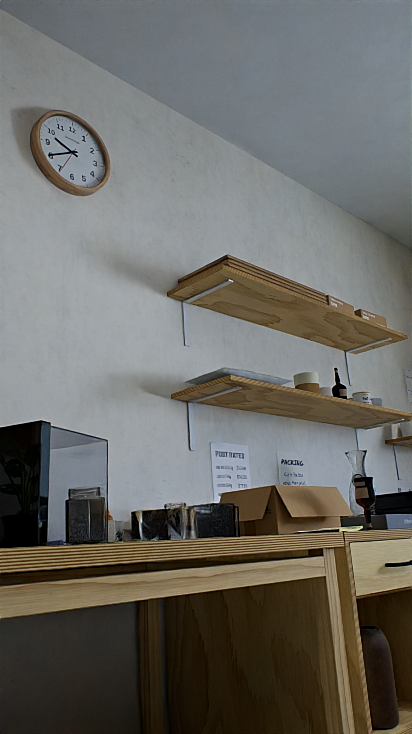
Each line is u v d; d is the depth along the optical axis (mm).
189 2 2114
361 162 3077
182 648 1838
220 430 2329
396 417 2797
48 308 1922
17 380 1783
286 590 1599
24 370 1808
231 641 1705
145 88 2495
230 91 2541
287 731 1528
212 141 2770
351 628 1447
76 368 1939
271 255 2871
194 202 2568
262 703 1596
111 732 1712
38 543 1205
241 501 1882
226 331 2502
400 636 1825
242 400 2281
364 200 3426
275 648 1595
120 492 1937
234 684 1673
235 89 2531
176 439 2160
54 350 1898
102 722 1701
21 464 1271
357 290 3376
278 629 1598
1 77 2022
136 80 2450
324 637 1370
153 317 2232
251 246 2776
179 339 2298
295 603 1572
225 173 2778
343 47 2349
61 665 1660
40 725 1580
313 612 1529
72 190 2082
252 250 2774
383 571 1581
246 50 2335
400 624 1831
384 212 3567
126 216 2266
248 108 2646
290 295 2368
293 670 1544
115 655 1781
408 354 3618
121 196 2274
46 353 1875
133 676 1804
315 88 2553
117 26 2193
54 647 1659
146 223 2332
